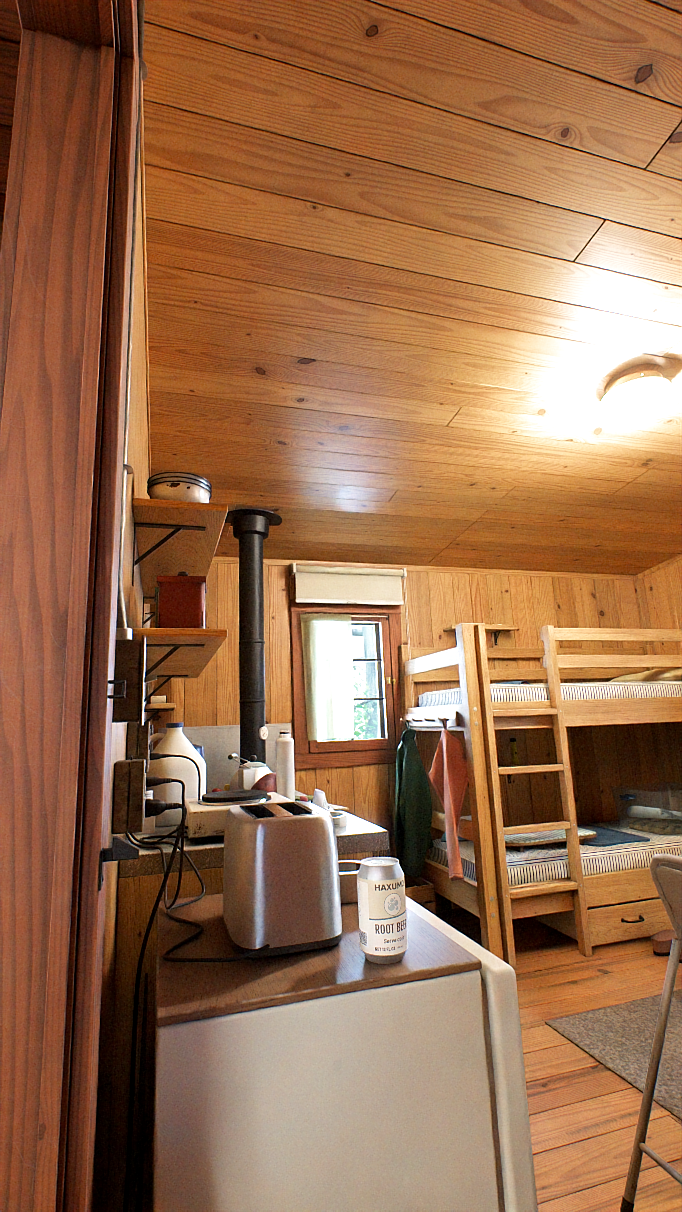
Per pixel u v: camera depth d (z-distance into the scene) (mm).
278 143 1316
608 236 1605
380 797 3535
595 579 4354
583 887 2809
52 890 532
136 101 823
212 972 759
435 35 1146
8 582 585
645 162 1415
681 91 1271
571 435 2542
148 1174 1021
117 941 1082
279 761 1722
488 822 2783
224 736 3312
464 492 2979
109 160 713
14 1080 503
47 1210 483
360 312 1801
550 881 2831
